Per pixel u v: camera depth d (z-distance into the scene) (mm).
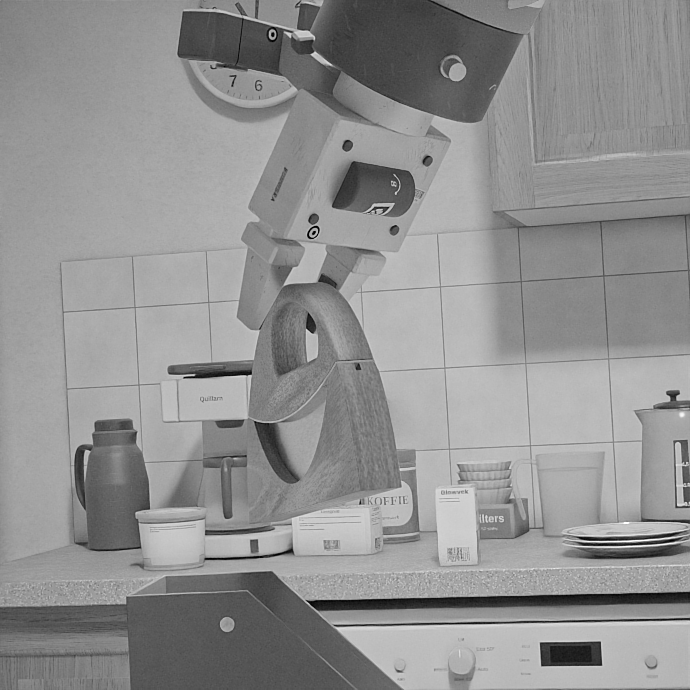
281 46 903
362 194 853
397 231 903
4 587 2624
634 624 2416
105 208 3254
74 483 3256
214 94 3160
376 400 784
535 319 3045
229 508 2755
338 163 847
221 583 1011
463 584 2450
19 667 2665
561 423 3032
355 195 851
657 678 2406
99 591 2586
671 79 2673
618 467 3007
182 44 885
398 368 3105
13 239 3300
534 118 2729
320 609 2551
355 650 1002
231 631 917
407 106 845
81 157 3267
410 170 885
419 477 3093
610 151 2702
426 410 3092
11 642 2663
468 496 2505
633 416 3002
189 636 919
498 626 2463
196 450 3197
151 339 3221
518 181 2729
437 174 3098
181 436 3205
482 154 3079
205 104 3208
